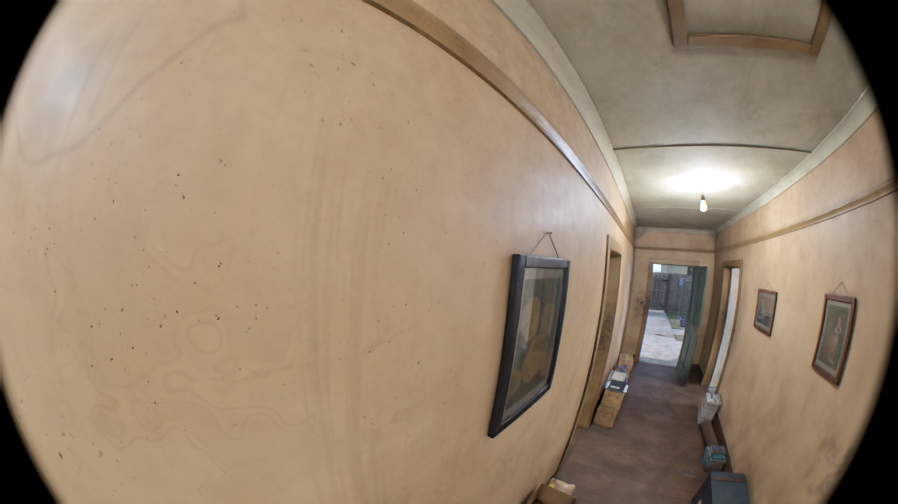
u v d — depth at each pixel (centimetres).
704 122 80.2
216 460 16.5
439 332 43.1
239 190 21.0
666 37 46.1
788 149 49.2
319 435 27.4
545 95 74.2
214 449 16.8
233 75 17.9
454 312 45.5
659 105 85.6
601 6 46.4
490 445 60.8
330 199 28.7
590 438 205.6
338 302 30.1
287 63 22.0
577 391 137.0
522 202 61.5
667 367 349.9
